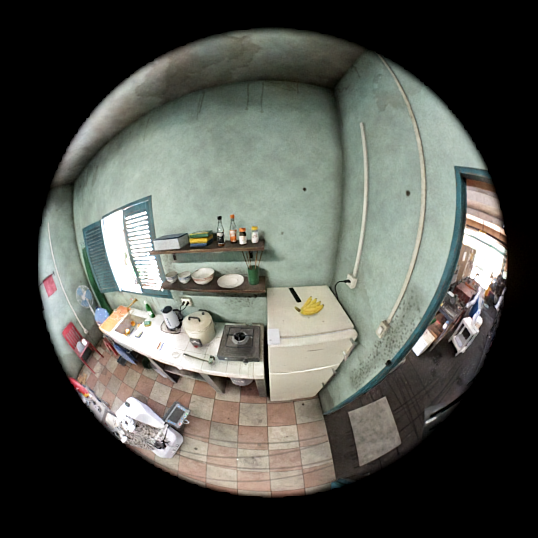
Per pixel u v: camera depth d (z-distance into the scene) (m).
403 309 0.407
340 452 0.360
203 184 0.835
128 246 0.949
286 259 1.078
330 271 1.135
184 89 0.379
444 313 0.993
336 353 0.694
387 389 0.910
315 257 1.081
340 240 1.005
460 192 0.111
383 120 0.298
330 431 0.654
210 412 0.872
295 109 0.628
